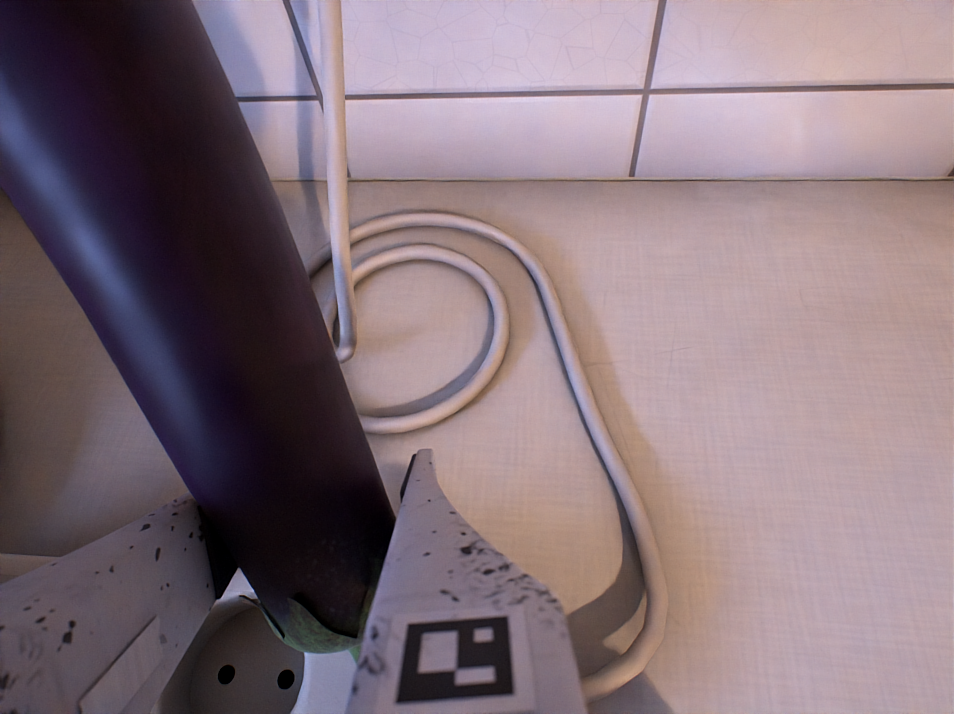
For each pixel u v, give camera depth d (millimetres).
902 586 199
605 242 286
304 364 109
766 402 237
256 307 103
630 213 294
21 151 91
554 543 216
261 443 105
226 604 181
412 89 274
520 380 251
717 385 242
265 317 104
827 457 223
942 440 223
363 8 244
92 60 88
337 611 114
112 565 90
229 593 178
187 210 96
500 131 290
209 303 99
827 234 277
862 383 237
